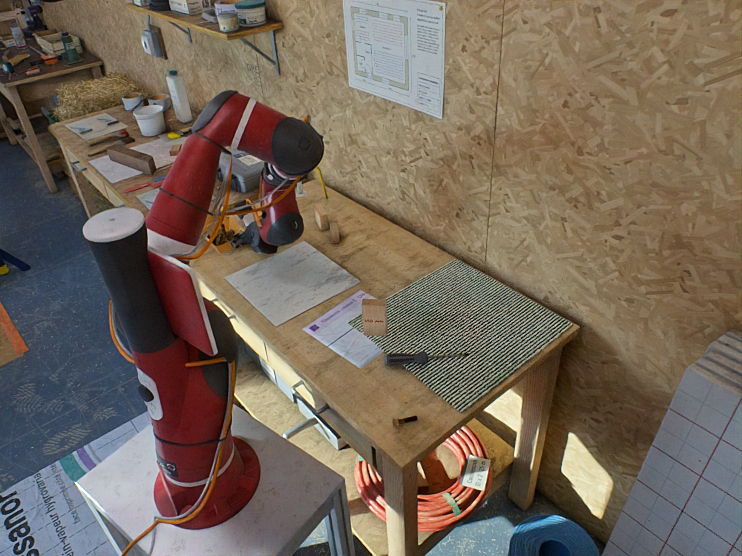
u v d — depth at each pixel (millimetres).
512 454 1857
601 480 1680
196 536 1049
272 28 1978
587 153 1268
